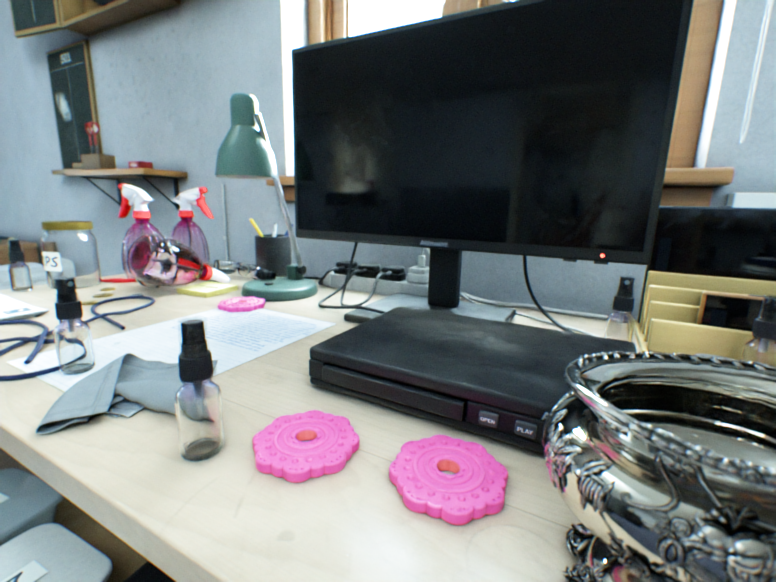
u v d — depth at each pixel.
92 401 0.312
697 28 0.681
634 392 0.218
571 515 0.223
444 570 0.188
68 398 0.315
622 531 0.133
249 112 0.629
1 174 1.911
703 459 0.119
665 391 0.214
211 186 1.201
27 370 0.390
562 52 0.457
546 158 0.484
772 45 0.571
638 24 0.419
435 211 0.565
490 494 0.227
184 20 1.136
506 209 0.517
